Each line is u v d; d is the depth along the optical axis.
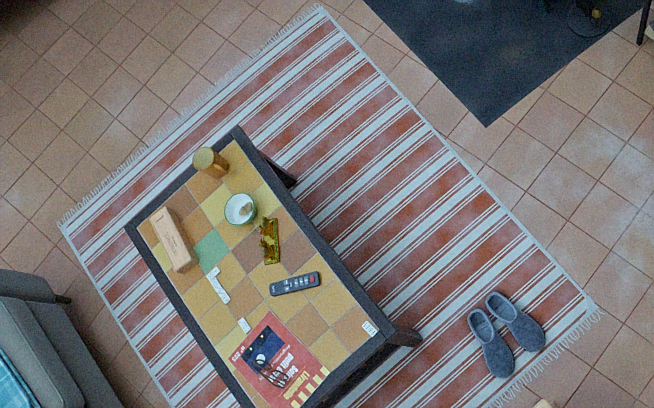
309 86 2.265
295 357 1.624
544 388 2.047
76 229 2.137
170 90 2.267
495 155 2.214
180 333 2.060
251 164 1.745
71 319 2.066
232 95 2.257
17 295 1.770
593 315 2.098
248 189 1.728
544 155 2.216
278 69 2.281
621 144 2.228
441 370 2.051
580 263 2.136
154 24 2.333
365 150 2.210
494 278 2.118
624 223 2.167
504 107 2.250
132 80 2.277
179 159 2.200
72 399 1.635
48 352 1.679
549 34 2.318
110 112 2.246
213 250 1.689
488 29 2.320
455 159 2.207
